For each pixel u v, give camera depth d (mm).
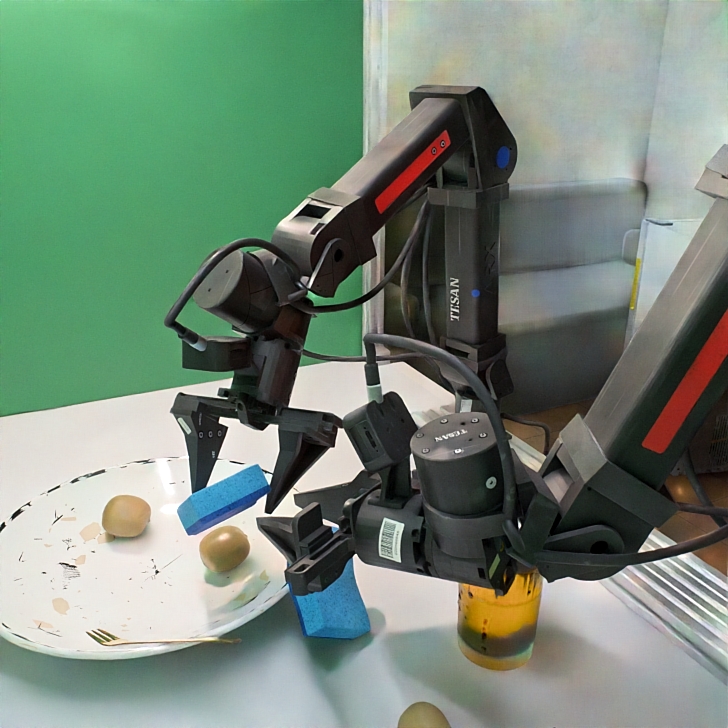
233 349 598
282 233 688
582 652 651
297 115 1158
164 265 1145
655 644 660
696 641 635
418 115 756
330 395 1190
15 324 1078
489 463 447
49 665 637
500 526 455
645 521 466
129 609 678
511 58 3502
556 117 3733
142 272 1134
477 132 757
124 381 1179
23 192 1025
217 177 1135
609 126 3905
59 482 930
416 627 681
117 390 1179
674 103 3875
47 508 781
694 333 424
